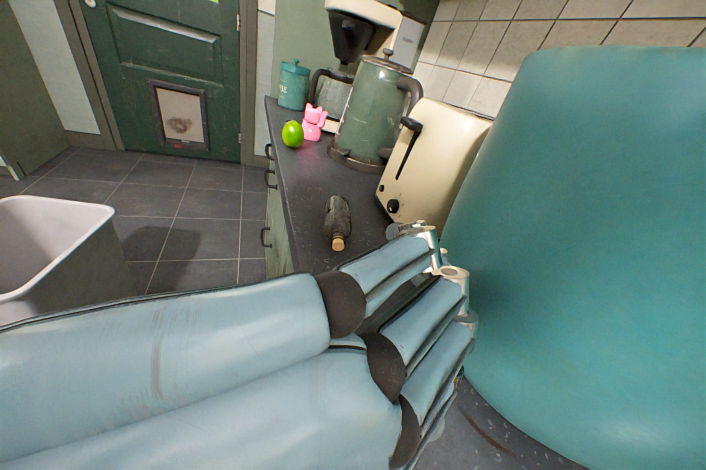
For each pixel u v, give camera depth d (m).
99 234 0.771
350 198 0.448
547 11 0.572
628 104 0.089
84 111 1.783
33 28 1.470
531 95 0.133
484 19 0.725
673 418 0.097
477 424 0.195
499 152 0.153
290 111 0.852
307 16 0.820
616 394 0.108
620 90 0.091
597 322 0.105
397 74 0.473
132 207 1.529
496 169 0.152
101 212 0.822
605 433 0.120
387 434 0.056
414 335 0.069
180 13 1.604
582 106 0.104
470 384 0.221
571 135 0.107
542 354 0.129
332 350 0.054
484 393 0.193
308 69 0.839
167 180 1.849
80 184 1.572
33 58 1.548
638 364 0.098
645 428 0.106
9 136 1.397
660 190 0.084
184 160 2.147
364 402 0.051
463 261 0.176
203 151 2.194
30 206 0.778
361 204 0.441
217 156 2.256
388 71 0.468
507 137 0.147
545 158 0.119
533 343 0.131
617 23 0.462
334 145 0.589
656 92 0.083
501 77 0.674
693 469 0.102
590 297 0.105
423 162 0.329
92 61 1.631
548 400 0.136
